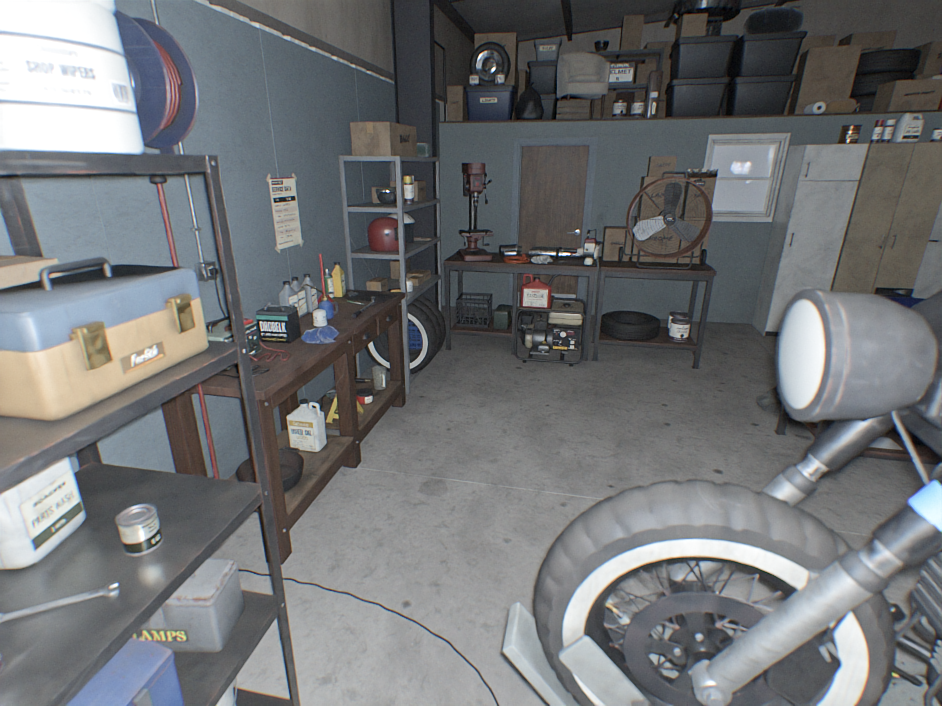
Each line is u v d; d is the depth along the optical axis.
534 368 4.809
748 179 5.697
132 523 1.173
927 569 0.990
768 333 5.725
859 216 5.155
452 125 6.114
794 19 5.333
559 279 6.532
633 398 4.204
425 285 4.542
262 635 1.495
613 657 1.104
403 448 3.454
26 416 0.915
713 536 0.908
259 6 2.953
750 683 0.993
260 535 2.653
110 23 0.915
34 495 1.158
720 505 0.916
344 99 3.759
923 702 1.261
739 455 3.395
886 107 5.283
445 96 6.170
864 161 5.024
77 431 0.886
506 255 5.181
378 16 4.489
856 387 0.742
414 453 3.395
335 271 3.588
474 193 4.878
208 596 1.358
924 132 5.229
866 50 6.369
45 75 0.837
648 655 1.132
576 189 6.132
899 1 7.319
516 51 6.356
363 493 2.985
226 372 2.333
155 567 1.164
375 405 3.548
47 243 1.766
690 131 5.629
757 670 0.880
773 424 3.801
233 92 2.604
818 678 0.913
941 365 0.733
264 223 2.926
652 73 5.584
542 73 6.718
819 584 0.826
